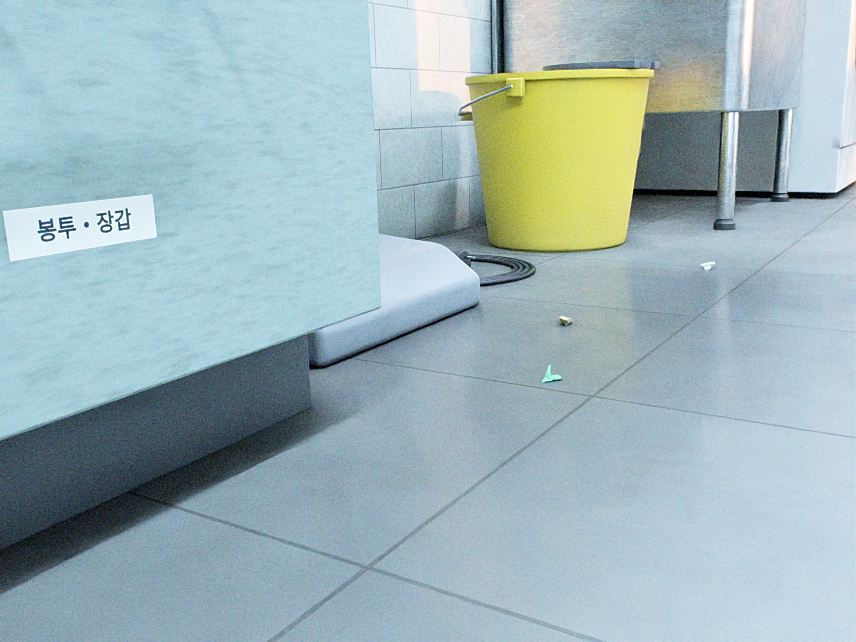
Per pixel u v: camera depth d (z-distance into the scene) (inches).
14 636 14.94
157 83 16.92
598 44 62.68
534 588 15.89
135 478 20.78
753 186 81.59
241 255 19.34
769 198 80.68
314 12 20.60
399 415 25.29
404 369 29.87
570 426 23.98
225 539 18.12
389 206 57.86
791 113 75.66
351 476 21.09
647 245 55.34
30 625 15.25
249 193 19.36
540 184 52.30
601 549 17.23
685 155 84.38
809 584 15.77
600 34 62.45
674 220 67.18
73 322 15.86
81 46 15.44
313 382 28.72
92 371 16.32
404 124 58.38
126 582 16.56
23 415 15.20
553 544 17.48
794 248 52.39
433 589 15.96
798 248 52.35
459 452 22.38
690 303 38.57
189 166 17.81
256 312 19.94
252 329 19.89
